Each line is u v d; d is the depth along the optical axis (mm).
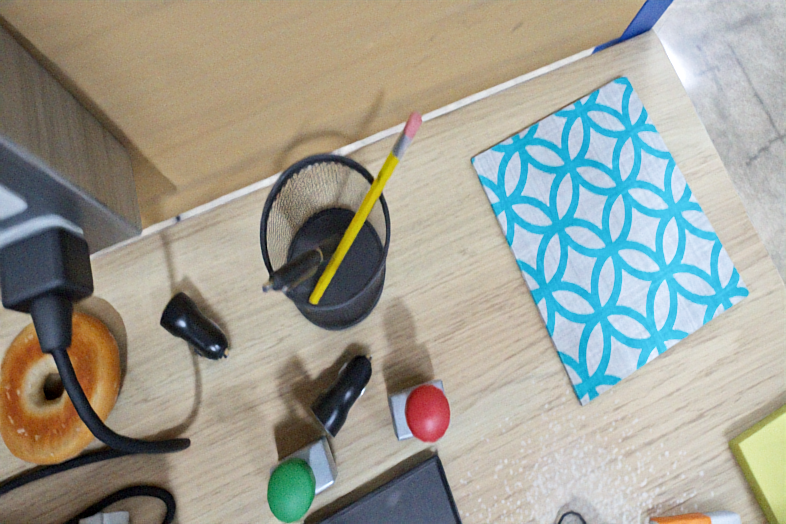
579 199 373
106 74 219
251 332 347
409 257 363
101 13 191
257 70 260
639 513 321
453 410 336
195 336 325
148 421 330
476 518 318
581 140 385
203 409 333
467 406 337
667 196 375
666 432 334
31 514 314
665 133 393
